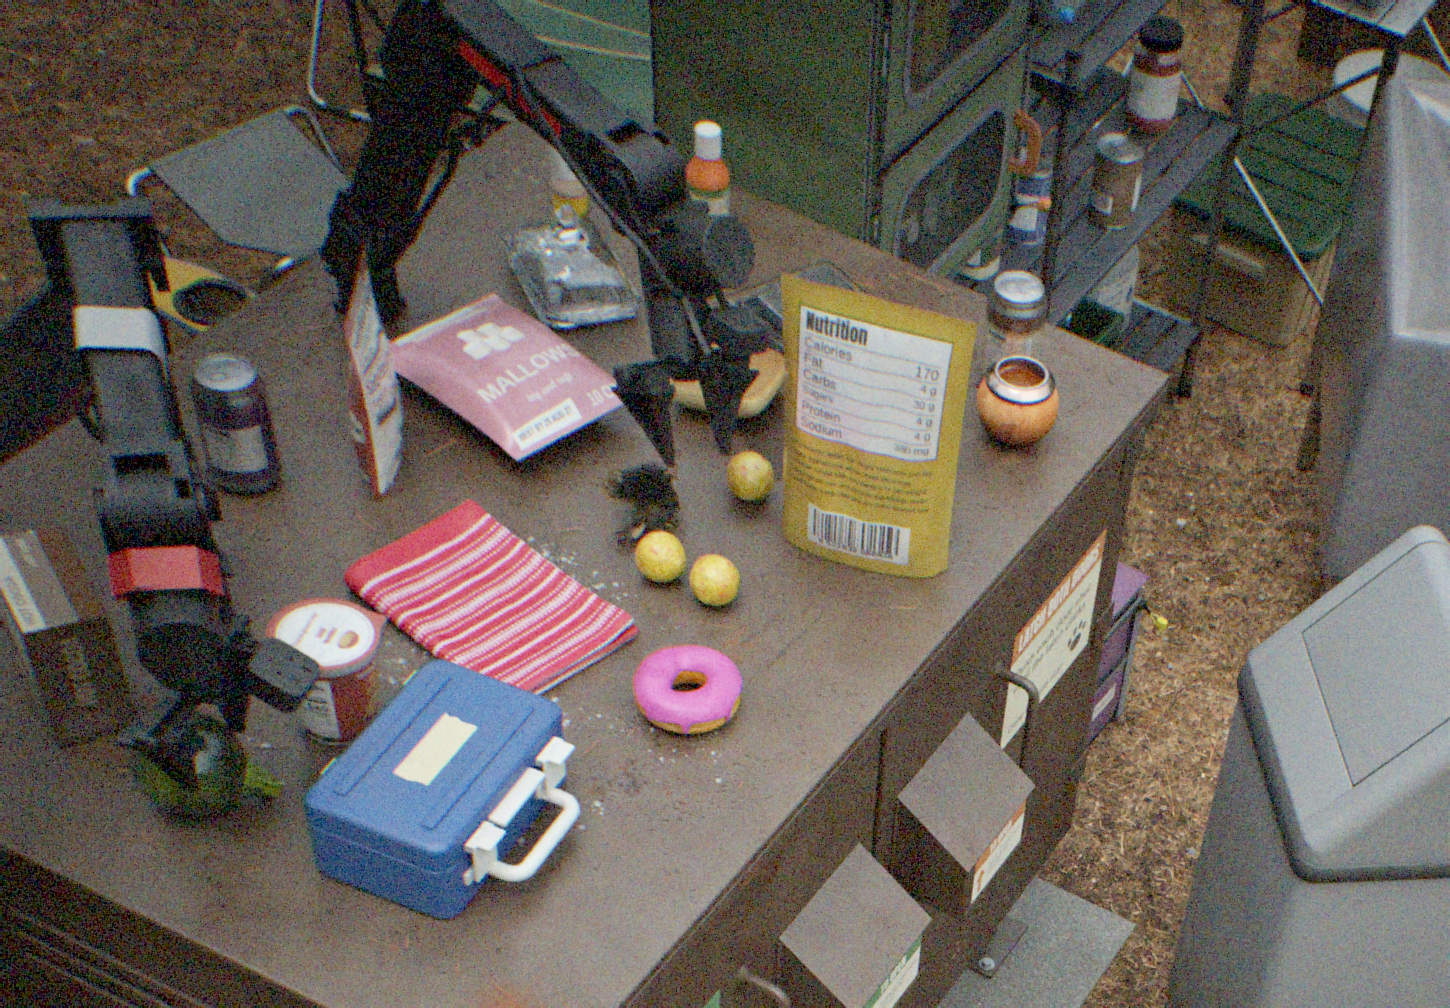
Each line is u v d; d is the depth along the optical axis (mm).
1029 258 3546
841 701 2221
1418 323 3230
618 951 1985
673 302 2154
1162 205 3686
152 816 2016
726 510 2380
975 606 2347
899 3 2657
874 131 2748
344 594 2224
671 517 2361
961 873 2468
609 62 4080
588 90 2128
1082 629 2811
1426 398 3255
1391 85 3610
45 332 2571
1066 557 2625
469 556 2264
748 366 2249
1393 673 2647
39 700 2034
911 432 2216
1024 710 2732
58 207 1814
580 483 2375
